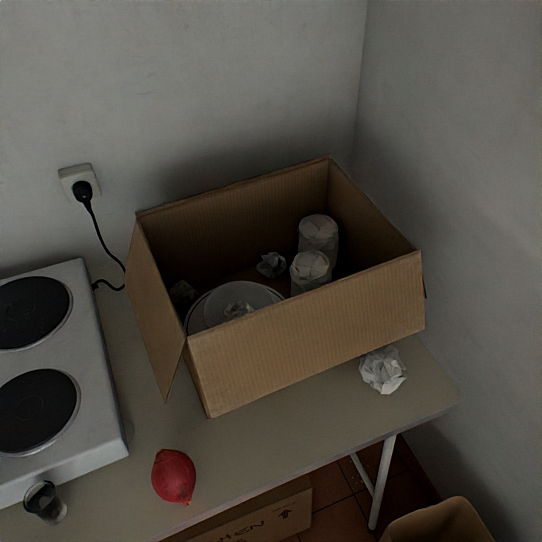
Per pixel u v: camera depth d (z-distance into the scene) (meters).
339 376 1.000
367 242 1.040
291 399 0.971
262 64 1.073
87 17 0.898
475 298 1.025
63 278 1.107
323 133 1.252
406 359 1.020
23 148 1.004
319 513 1.540
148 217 0.987
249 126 1.158
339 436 0.918
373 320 0.893
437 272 1.123
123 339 1.083
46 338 0.999
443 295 1.129
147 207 1.199
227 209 1.056
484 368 1.073
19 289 1.078
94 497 0.869
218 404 0.837
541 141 0.764
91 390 0.919
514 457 1.078
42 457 0.841
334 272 1.181
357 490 1.579
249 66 1.065
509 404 1.034
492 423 1.112
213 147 1.159
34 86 0.939
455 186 0.976
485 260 0.960
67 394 0.904
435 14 0.895
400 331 0.927
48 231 1.144
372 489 1.376
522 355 0.949
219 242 1.108
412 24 0.959
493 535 1.268
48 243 1.165
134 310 1.001
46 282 1.088
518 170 0.820
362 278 0.850
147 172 1.137
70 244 1.188
